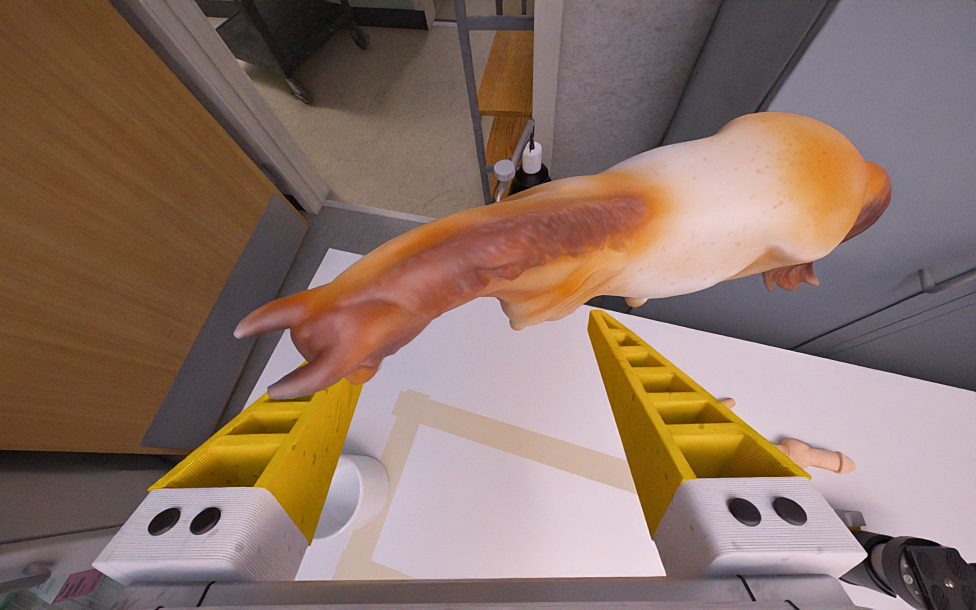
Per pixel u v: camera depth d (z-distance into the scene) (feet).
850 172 0.330
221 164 3.831
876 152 1.169
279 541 0.222
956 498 1.321
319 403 0.278
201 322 3.881
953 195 1.228
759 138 0.324
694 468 0.257
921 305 1.736
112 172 2.931
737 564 0.180
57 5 2.492
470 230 0.209
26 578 1.728
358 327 0.198
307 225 5.263
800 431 1.458
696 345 1.636
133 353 3.282
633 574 1.331
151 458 4.025
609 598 0.180
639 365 0.331
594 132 2.942
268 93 6.734
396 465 1.565
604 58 2.415
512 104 3.694
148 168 3.176
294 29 6.330
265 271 4.626
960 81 0.950
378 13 6.968
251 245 4.355
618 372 0.309
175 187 3.418
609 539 1.381
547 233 0.230
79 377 2.923
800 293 1.925
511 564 1.382
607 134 2.926
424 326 0.266
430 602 0.182
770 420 1.485
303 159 4.950
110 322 3.073
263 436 0.248
